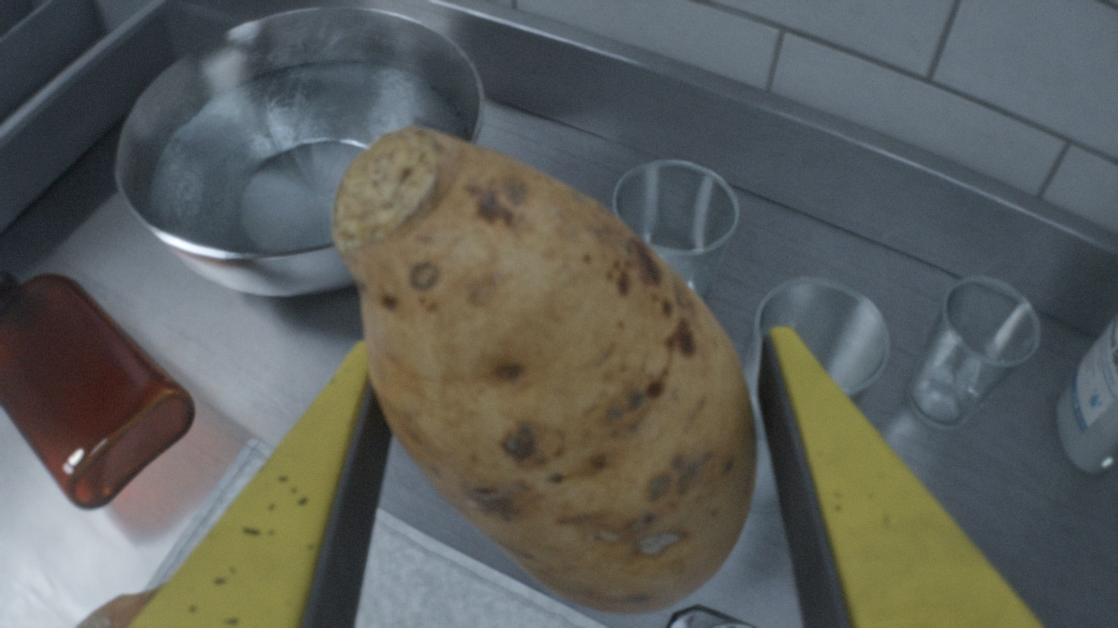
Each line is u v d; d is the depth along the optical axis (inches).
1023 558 17.68
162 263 22.82
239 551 4.01
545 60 24.60
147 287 22.31
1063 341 21.39
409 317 4.03
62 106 23.63
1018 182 20.46
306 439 4.68
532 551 4.87
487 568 17.75
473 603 17.27
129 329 21.46
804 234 23.59
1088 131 18.29
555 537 4.72
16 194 23.36
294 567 3.93
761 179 23.91
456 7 24.74
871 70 20.52
